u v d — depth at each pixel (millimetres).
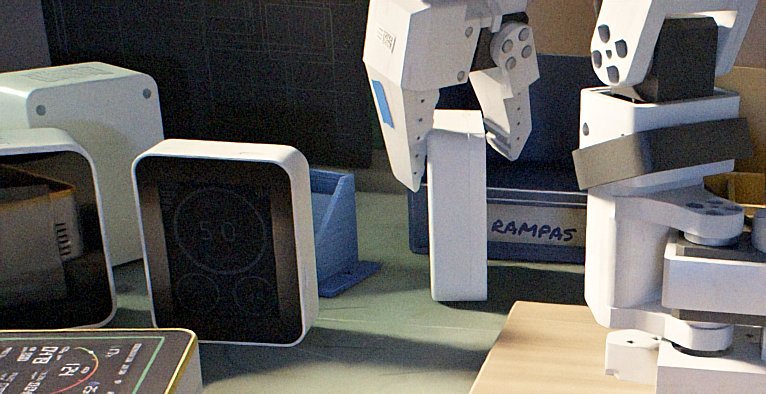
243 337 486
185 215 464
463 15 474
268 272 476
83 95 521
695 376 415
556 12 812
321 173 567
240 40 668
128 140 547
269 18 662
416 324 522
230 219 465
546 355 468
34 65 833
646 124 392
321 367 474
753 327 471
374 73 489
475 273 539
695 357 422
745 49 822
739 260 405
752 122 760
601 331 495
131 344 399
